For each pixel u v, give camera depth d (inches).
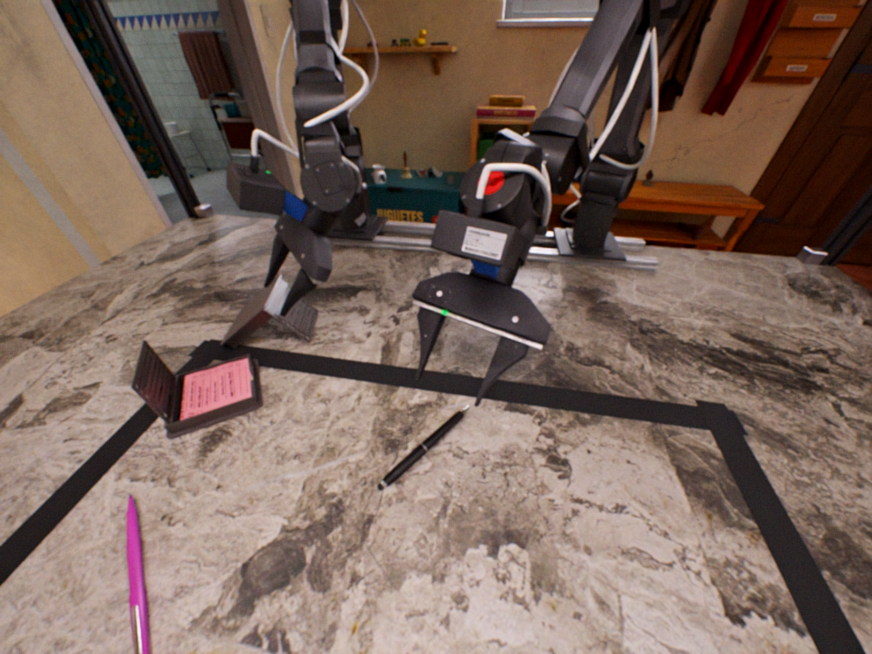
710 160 77.15
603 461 13.36
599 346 18.60
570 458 13.47
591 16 68.66
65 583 10.24
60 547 11.01
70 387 16.44
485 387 12.94
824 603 9.75
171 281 24.18
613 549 10.97
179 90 138.37
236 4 56.83
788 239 84.89
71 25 93.12
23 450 13.77
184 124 147.69
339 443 14.05
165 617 9.63
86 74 36.53
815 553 10.77
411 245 27.35
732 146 74.55
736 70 63.05
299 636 9.34
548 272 24.88
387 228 30.45
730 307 21.40
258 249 28.06
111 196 40.72
